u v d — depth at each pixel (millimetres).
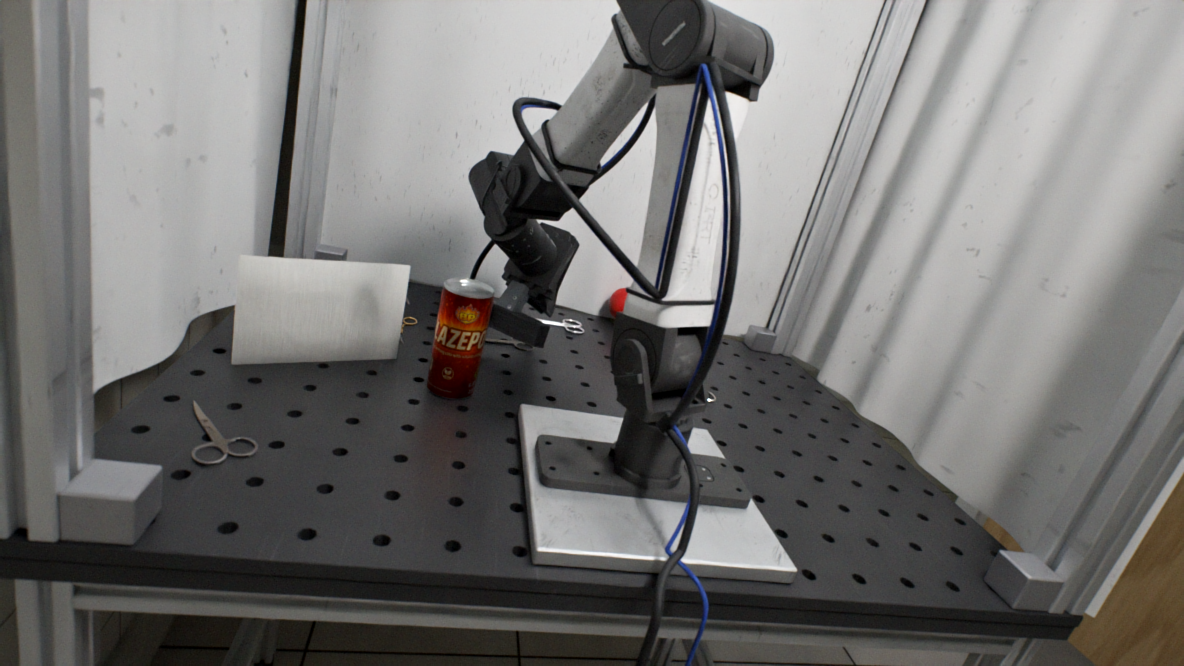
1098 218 616
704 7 444
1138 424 510
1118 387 582
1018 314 686
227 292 711
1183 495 1295
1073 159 661
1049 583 531
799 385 954
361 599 425
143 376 900
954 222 794
